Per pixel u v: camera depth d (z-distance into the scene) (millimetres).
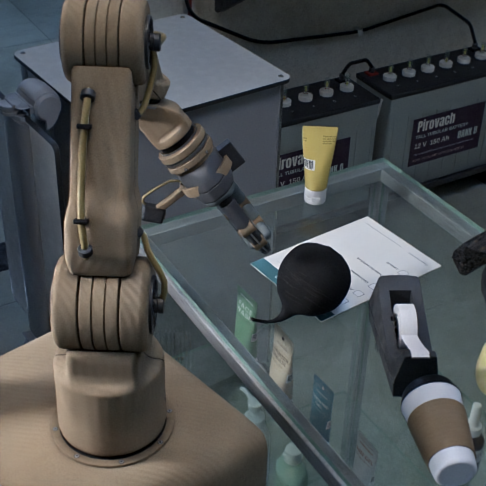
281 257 1306
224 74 2059
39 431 948
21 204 2060
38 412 970
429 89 3033
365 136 2998
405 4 3233
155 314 885
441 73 3110
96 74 805
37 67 2064
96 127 812
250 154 2116
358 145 3002
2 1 4816
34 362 1032
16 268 2290
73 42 796
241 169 2121
